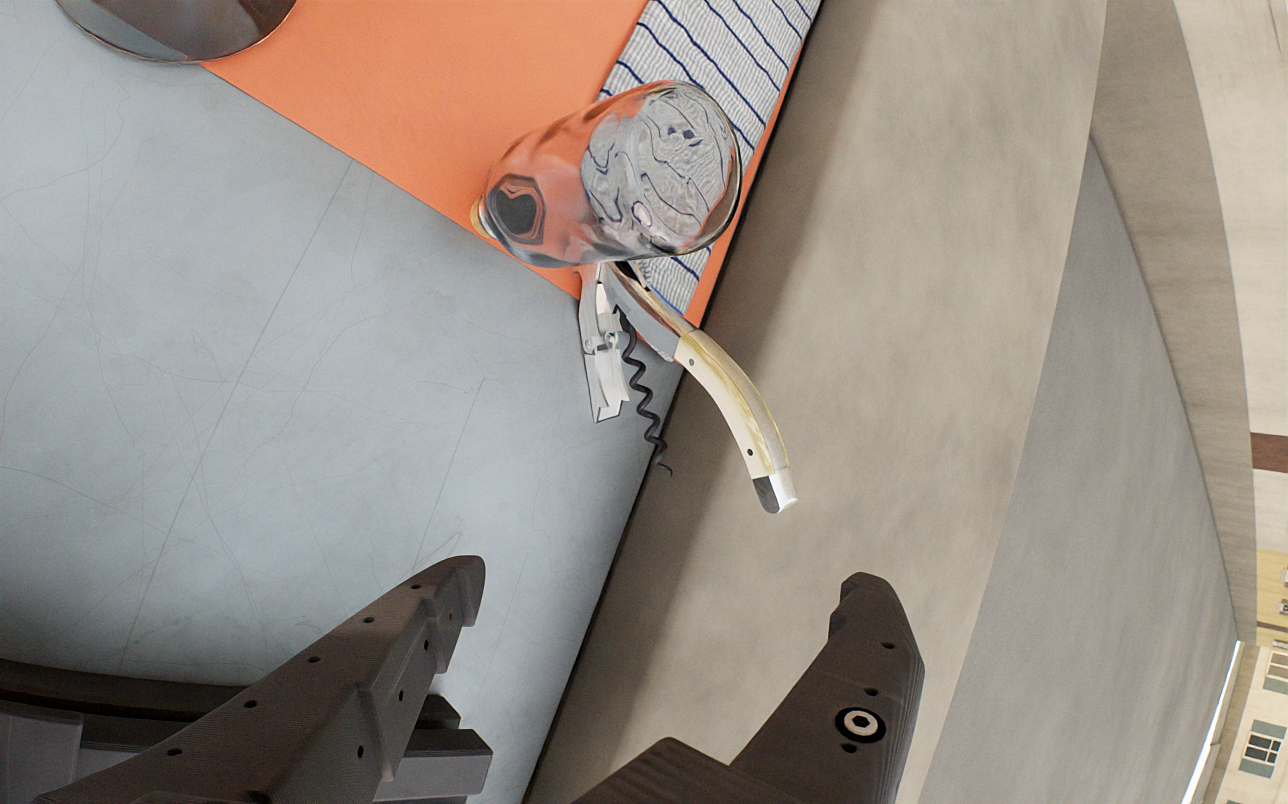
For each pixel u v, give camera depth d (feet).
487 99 0.721
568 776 0.818
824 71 1.007
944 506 1.226
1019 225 1.343
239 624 0.611
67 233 0.493
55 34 0.463
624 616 0.860
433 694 0.751
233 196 0.575
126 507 0.541
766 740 0.216
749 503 0.857
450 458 0.739
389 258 0.674
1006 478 1.416
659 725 0.791
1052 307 1.513
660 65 0.853
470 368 0.744
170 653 0.571
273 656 0.633
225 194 0.570
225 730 0.218
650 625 0.823
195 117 0.546
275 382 0.616
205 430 0.580
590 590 0.886
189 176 0.549
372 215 0.659
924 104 1.051
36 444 0.492
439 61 0.681
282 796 0.194
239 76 0.562
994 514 1.392
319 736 0.221
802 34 1.035
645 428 0.920
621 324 0.781
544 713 0.856
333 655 0.267
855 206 0.946
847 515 1.010
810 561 0.959
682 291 0.921
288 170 0.603
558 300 0.809
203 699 0.559
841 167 0.921
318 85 0.608
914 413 1.114
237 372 0.593
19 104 0.454
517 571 0.809
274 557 0.628
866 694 0.238
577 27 0.784
